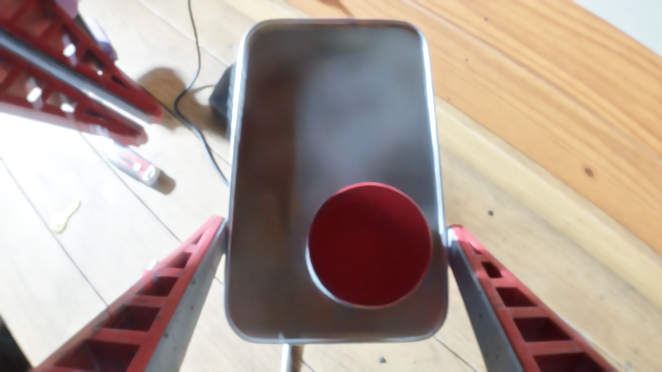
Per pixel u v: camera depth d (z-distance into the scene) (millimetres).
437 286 110
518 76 409
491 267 97
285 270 110
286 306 108
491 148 494
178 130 572
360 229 95
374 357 441
